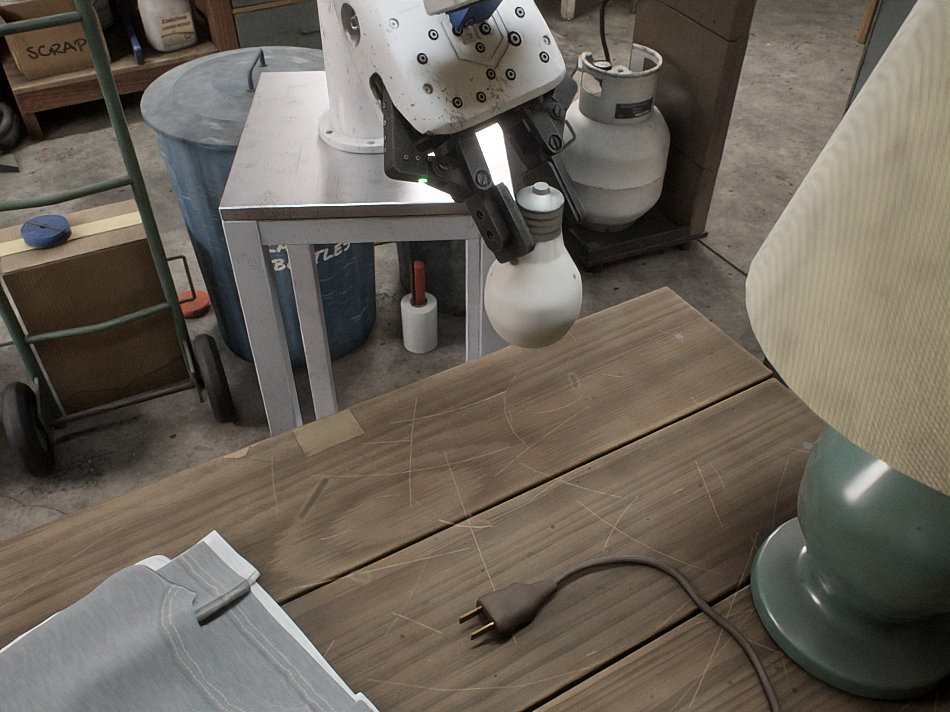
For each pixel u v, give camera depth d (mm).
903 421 306
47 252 1645
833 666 477
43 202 1486
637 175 2144
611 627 510
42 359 1740
